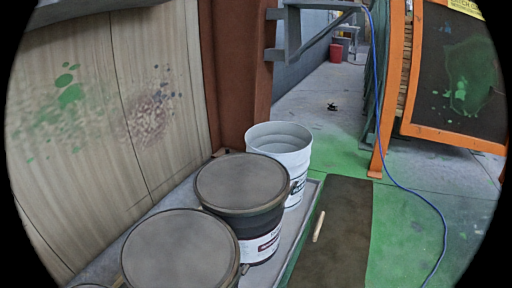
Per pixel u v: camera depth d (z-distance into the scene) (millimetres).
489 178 966
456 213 822
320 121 1990
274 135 1164
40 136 495
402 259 699
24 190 423
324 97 2587
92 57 652
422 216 886
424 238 760
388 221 915
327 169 1354
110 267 697
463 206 846
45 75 481
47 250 478
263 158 835
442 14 871
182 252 467
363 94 2699
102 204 777
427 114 1181
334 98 2553
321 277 710
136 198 965
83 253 653
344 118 2035
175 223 553
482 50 789
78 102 636
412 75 1114
